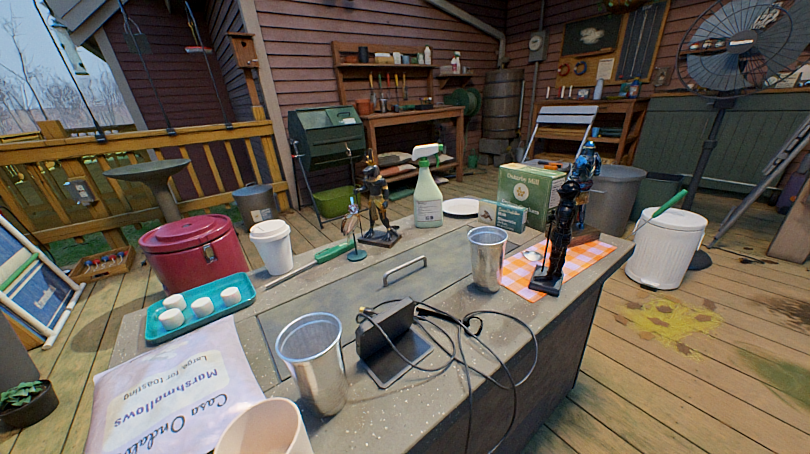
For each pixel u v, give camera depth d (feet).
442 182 11.371
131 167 6.506
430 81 11.196
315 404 1.184
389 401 1.303
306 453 0.978
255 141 12.058
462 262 2.345
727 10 4.151
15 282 4.665
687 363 3.593
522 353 1.572
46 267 5.488
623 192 6.034
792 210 5.158
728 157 7.967
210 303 1.913
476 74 12.063
